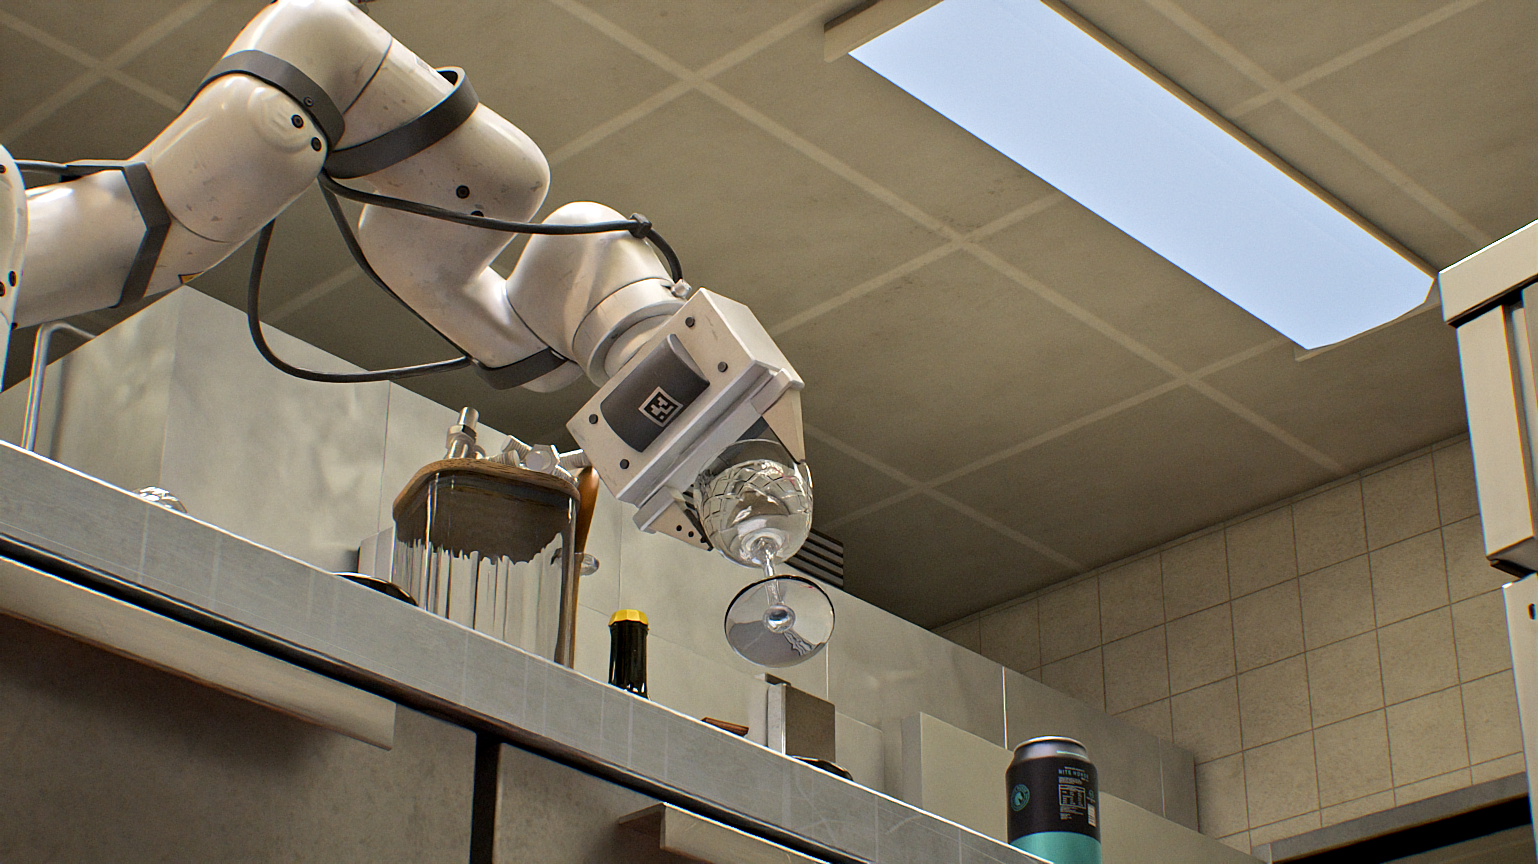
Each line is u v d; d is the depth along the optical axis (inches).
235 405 149.10
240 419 149.12
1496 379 49.69
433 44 160.26
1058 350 190.26
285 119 63.23
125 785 47.20
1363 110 165.37
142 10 157.64
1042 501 209.97
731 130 167.61
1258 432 200.27
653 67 162.08
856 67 161.95
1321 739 199.32
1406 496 201.64
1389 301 179.99
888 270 181.39
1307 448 202.34
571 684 55.36
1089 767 69.29
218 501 146.06
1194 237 173.21
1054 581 222.13
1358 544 203.11
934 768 173.01
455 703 52.92
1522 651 47.80
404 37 159.70
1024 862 64.29
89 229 65.04
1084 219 175.92
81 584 49.63
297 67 64.49
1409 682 195.82
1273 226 172.22
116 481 146.82
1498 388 49.59
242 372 150.32
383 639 52.10
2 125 167.65
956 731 175.90
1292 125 166.77
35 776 45.95
